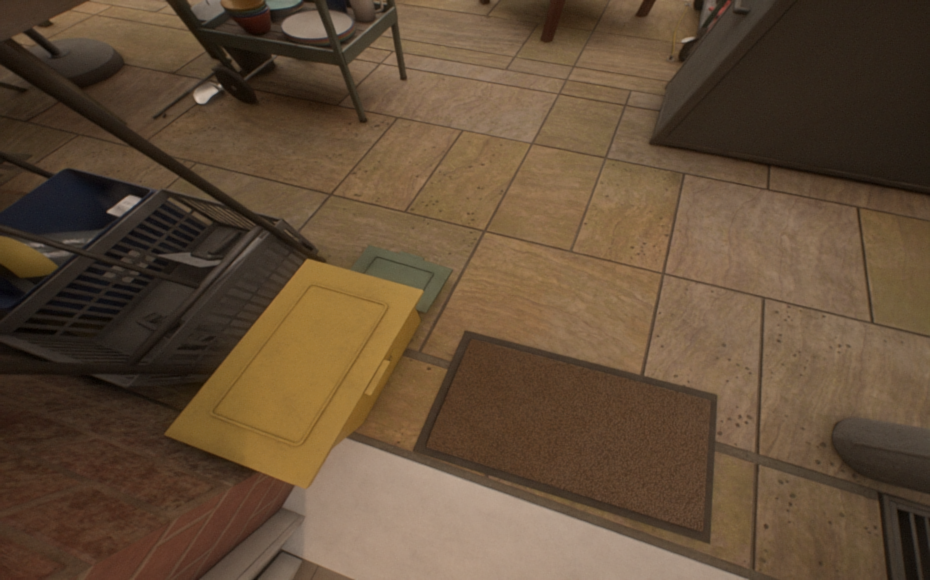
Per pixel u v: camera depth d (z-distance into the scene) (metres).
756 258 0.843
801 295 0.792
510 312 0.776
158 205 0.720
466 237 0.878
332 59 0.878
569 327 0.757
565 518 0.586
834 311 0.772
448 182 0.974
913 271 0.822
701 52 0.964
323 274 0.525
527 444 0.629
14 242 0.632
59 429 0.380
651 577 0.547
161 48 1.335
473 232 0.886
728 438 0.646
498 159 1.019
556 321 0.764
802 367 0.710
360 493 0.606
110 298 0.717
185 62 1.283
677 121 0.937
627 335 0.747
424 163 1.013
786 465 0.627
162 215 0.768
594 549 0.565
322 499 0.602
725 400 0.679
